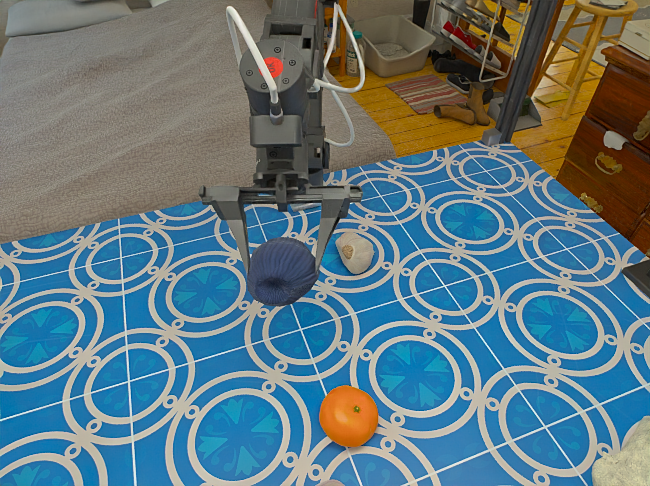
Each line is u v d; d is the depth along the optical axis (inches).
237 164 64.35
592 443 21.30
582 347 24.98
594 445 21.24
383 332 25.64
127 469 20.44
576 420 22.08
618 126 67.49
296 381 23.51
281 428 21.77
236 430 21.70
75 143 67.86
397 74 128.90
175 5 101.62
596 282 28.29
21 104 76.52
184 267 29.11
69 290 27.75
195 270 28.93
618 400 22.81
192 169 63.27
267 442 21.30
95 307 26.84
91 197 58.97
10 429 21.71
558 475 20.30
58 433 21.58
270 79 13.89
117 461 20.68
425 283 28.20
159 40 93.92
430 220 32.35
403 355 24.60
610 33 151.92
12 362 24.25
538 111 115.19
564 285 28.11
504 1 104.39
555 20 101.28
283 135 15.73
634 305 27.03
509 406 22.57
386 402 22.71
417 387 23.28
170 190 60.30
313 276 18.46
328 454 20.92
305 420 22.05
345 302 27.14
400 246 30.49
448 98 119.46
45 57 88.72
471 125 109.13
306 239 30.95
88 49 91.84
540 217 32.60
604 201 73.16
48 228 56.03
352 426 20.08
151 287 27.93
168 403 22.65
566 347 24.98
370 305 26.99
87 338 25.32
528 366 24.15
